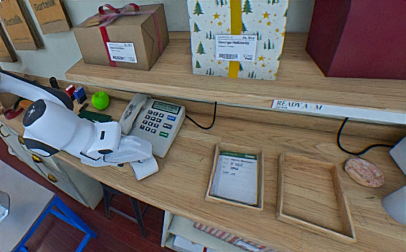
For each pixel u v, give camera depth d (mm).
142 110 646
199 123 543
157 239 812
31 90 478
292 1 250
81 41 499
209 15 249
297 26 261
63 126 359
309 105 151
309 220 169
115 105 806
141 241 840
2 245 502
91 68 501
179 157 477
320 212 166
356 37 110
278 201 227
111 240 913
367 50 104
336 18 139
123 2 580
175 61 383
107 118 728
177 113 557
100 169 557
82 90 893
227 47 249
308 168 237
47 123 351
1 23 1198
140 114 639
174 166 460
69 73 522
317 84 158
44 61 1100
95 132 391
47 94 487
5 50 1261
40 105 372
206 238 450
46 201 640
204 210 316
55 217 1186
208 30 262
